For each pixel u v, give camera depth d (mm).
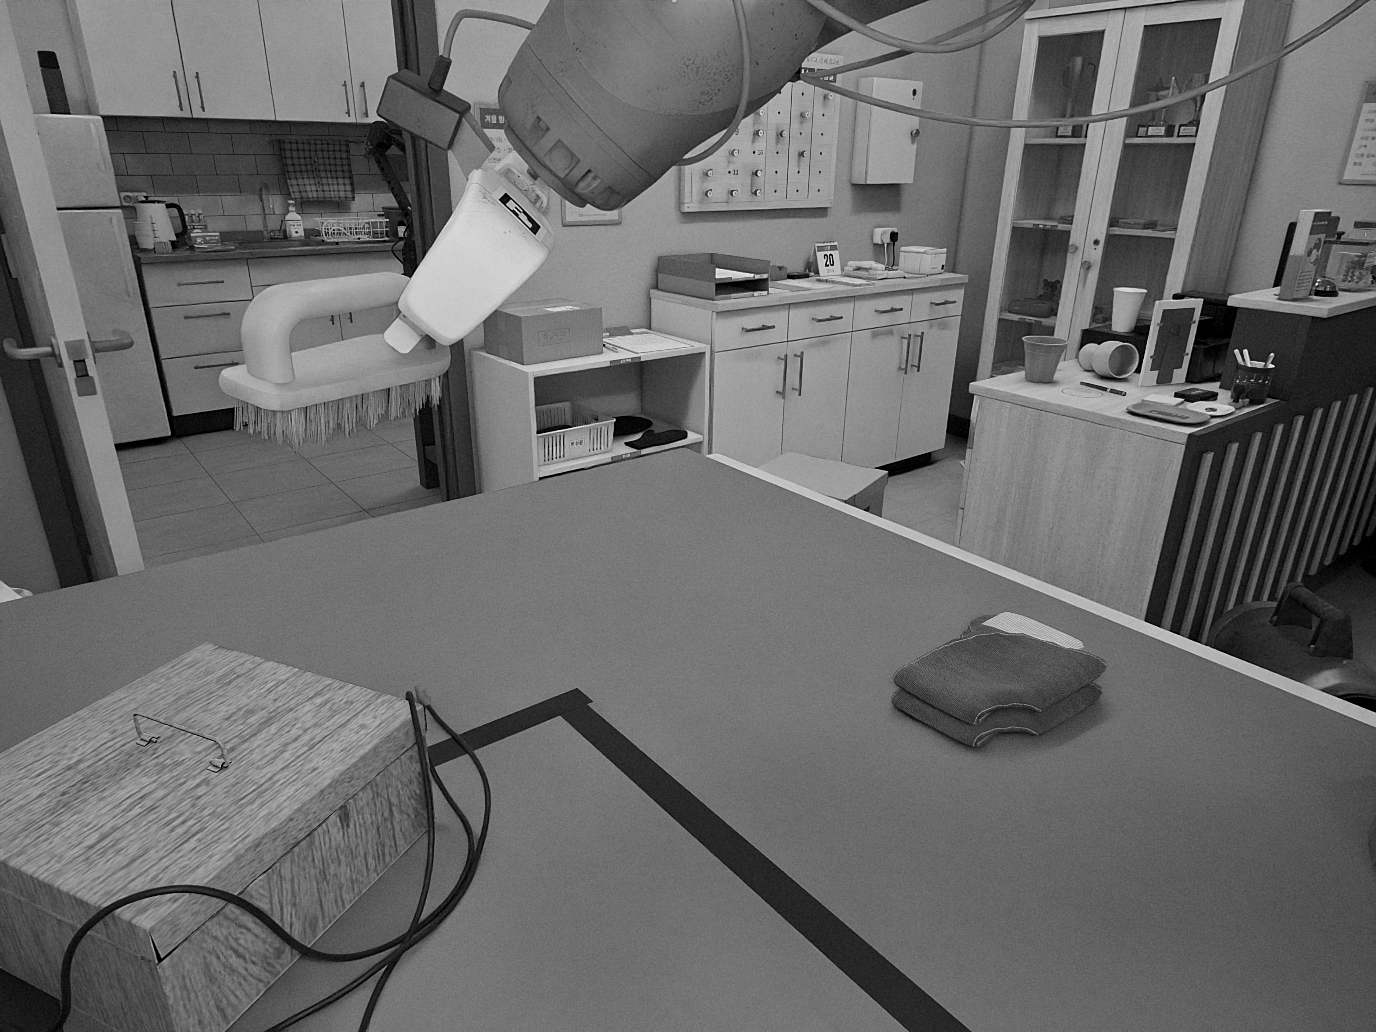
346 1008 513
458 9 2574
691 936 563
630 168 490
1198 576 2201
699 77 454
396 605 969
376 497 3651
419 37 2521
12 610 948
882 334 3582
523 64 474
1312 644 1890
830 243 3704
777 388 3308
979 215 4183
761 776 709
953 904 589
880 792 692
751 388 3226
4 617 934
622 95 459
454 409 2938
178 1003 465
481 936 561
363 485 3780
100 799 525
